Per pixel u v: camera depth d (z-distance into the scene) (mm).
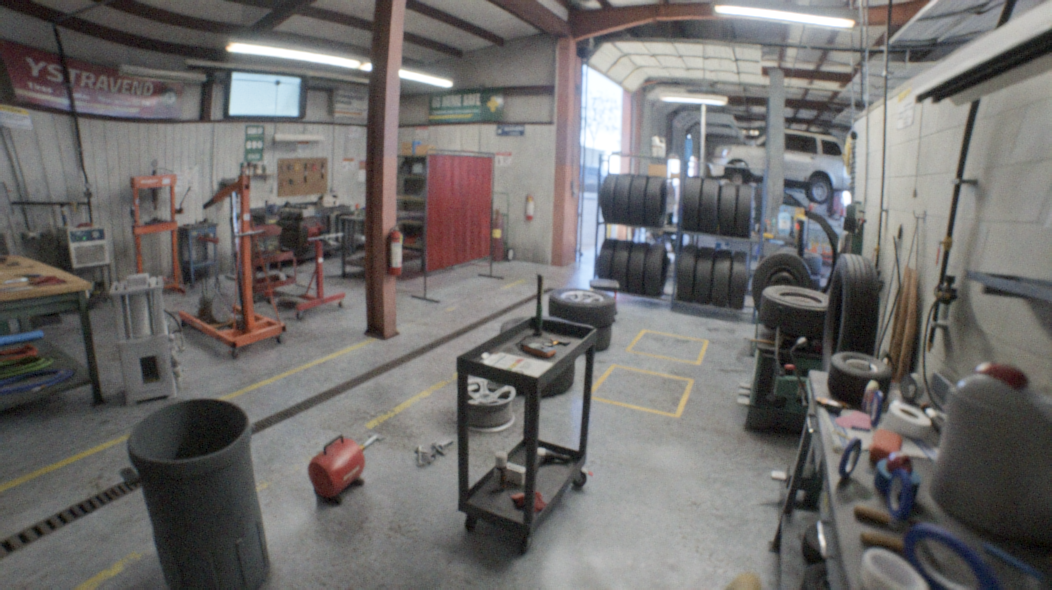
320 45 7578
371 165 5033
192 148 6584
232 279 7148
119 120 5405
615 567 2152
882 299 2795
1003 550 933
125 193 5613
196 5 4962
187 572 1526
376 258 5173
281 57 7864
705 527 2403
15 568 1785
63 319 4693
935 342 1827
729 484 2786
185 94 6409
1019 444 933
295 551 2035
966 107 1739
